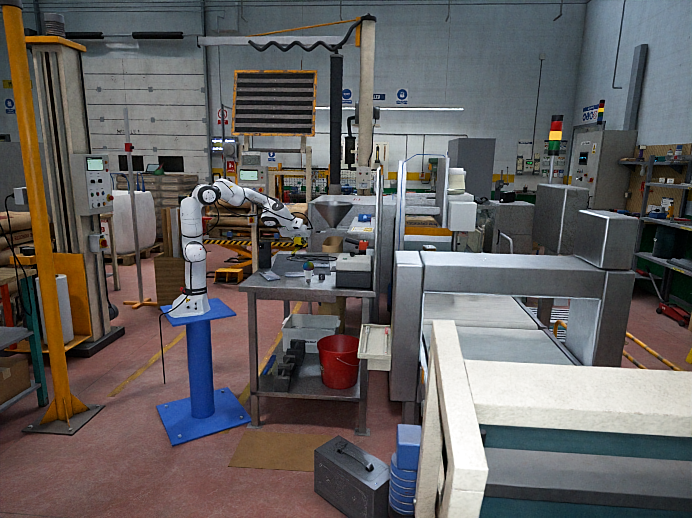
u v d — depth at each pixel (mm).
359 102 6027
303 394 2495
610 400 788
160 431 2507
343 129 8184
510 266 1743
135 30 8114
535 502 956
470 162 5531
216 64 8124
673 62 5111
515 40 7632
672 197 5016
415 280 1776
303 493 2063
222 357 3445
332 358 2495
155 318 4242
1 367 2498
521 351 1972
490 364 875
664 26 5303
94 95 8363
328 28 7837
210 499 2017
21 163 4277
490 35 7648
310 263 2394
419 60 7826
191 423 2559
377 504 1805
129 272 5883
